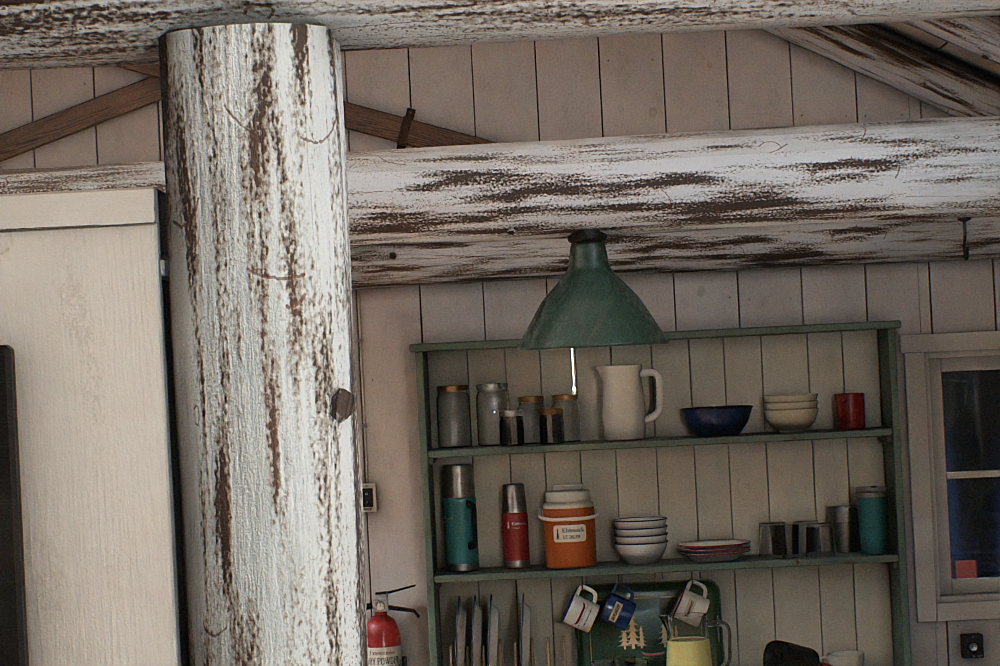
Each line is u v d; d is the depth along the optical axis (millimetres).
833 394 6821
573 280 4187
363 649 1513
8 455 1484
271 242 1470
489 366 6848
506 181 4154
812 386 6823
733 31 6846
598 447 6634
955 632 6818
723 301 6843
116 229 1503
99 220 1499
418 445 6862
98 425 1502
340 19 1496
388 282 6773
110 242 1503
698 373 6832
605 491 6837
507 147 4198
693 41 6850
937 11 1504
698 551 6661
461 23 1503
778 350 6826
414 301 6865
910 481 6816
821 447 6821
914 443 6812
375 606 6785
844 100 6837
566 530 6671
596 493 6837
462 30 1510
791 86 6858
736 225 4206
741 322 6840
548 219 4175
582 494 6694
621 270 6745
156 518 1501
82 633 1502
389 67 6872
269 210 1470
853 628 6815
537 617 6839
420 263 6726
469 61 6866
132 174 4192
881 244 6694
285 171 1475
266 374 1470
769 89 6843
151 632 1501
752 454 6826
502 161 4169
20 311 1504
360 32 1509
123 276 1503
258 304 1471
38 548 1503
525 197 4154
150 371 1502
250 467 1470
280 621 1467
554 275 6765
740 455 6827
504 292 6859
